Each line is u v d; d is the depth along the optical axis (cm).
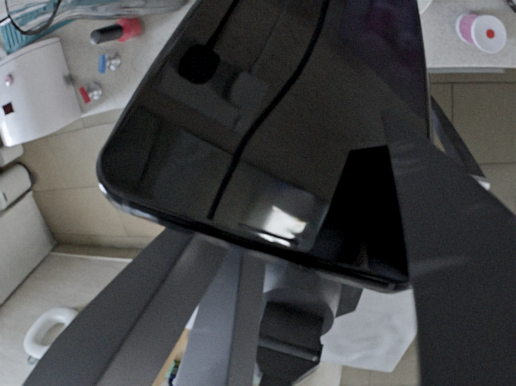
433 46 31.3
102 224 178.5
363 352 64.1
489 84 97.0
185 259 6.0
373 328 59.9
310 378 160.0
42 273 175.4
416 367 175.9
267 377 41.5
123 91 43.3
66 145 157.6
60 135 155.5
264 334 45.7
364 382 193.9
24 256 172.7
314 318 49.1
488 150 108.1
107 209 171.4
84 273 169.1
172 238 6.5
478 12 27.8
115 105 44.6
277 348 46.6
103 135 148.5
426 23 30.3
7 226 162.7
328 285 50.3
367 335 61.2
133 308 5.3
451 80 100.9
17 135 42.6
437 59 31.8
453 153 50.9
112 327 5.1
